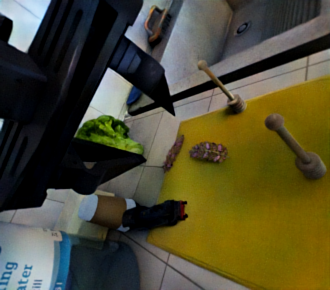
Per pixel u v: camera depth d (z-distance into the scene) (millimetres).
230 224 237
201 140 338
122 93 685
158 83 133
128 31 709
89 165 603
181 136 372
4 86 86
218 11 875
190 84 445
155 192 375
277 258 188
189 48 743
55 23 100
